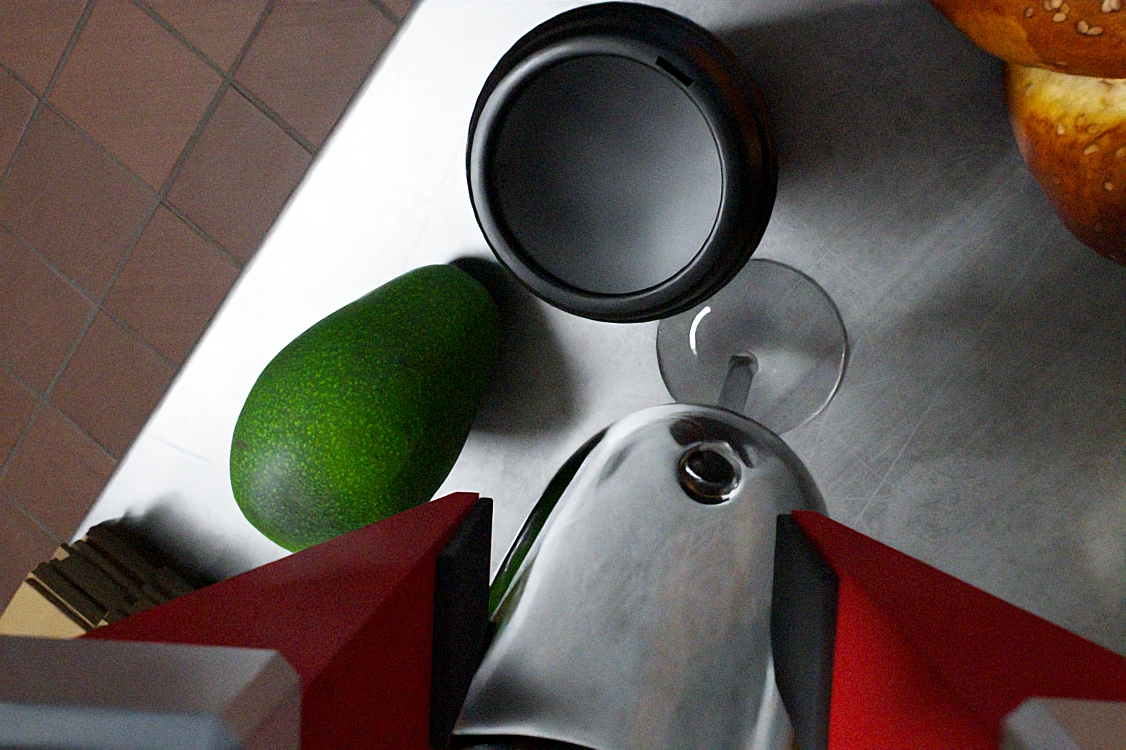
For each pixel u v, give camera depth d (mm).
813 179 294
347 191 332
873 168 289
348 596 86
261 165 1339
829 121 288
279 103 1305
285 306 351
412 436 285
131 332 1479
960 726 68
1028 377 298
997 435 305
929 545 322
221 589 86
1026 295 290
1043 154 246
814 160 292
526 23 300
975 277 292
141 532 401
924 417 309
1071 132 238
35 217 1454
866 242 296
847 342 307
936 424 309
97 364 1511
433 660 109
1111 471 301
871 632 93
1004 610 92
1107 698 70
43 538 1654
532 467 348
